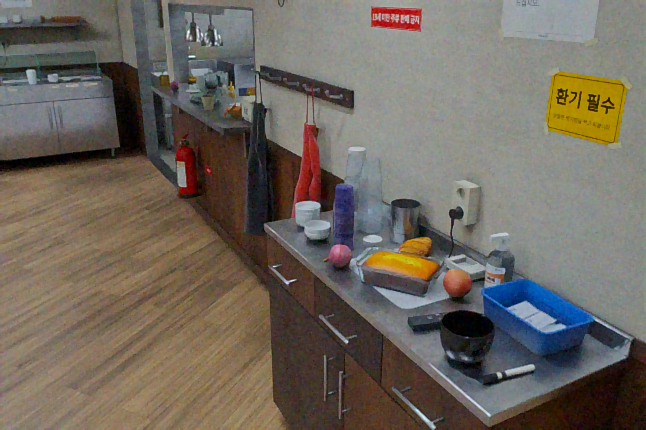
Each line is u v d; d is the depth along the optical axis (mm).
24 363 2842
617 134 1311
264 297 3463
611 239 1372
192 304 3384
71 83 5824
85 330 3121
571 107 1408
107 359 2876
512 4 1514
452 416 1307
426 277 1618
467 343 1288
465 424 1268
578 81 1378
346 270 1796
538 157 1526
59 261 3917
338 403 1852
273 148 3114
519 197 1610
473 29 1657
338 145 2480
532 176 1556
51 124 5805
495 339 1440
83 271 3778
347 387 1772
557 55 1419
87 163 6141
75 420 2465
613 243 1369
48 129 5862
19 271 3776
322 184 2682
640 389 1371
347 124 2382
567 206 1470
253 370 2796
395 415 1538
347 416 1808
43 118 5808
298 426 2220
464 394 1245
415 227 1972
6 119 5654
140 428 2422
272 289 2217
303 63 2640
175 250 4086
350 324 1682
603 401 1405
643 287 1318
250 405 2560
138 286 3588
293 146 2891
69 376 2747
